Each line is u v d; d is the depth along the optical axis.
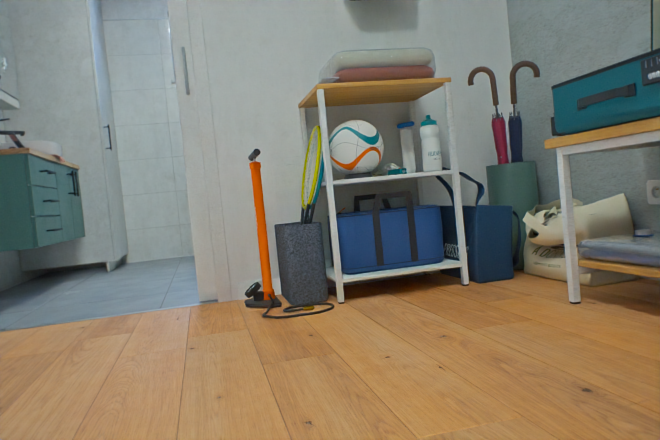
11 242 2.841
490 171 2.431
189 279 3.196
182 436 0.971
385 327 1.606
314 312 1.885
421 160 2.517
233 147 2.328
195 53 2.278
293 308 2.026
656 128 1.274
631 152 1.954
